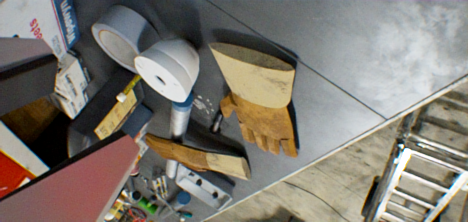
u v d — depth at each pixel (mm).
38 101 1254
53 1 619
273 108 552
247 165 856
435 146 1903
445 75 368
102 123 746
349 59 424
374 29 371
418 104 421
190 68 538
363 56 408
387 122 477
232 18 476
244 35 491
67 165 63
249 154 816
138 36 581
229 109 628
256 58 496
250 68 500
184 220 2200
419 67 378
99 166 64
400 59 383
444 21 322
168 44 535
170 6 527
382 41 378
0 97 70
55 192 57
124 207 5175
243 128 659
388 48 381
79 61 882
